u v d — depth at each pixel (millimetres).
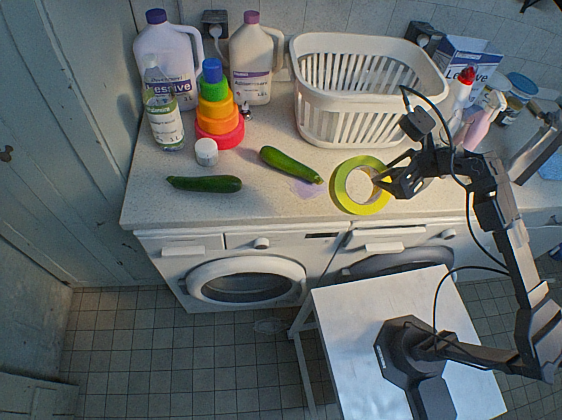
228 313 1524
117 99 787
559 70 1137
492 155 438
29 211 885
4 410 781
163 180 825
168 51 799
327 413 1310
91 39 623
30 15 427
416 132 480
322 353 1451
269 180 850
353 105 765
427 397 704
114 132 768
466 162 444
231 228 816
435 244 1054
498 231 438
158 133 815
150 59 663
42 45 477
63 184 810
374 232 870
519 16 941
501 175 427
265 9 916
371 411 729
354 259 1077
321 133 961
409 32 984
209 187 780
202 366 1383
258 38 831
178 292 1210
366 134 880
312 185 848
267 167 875
